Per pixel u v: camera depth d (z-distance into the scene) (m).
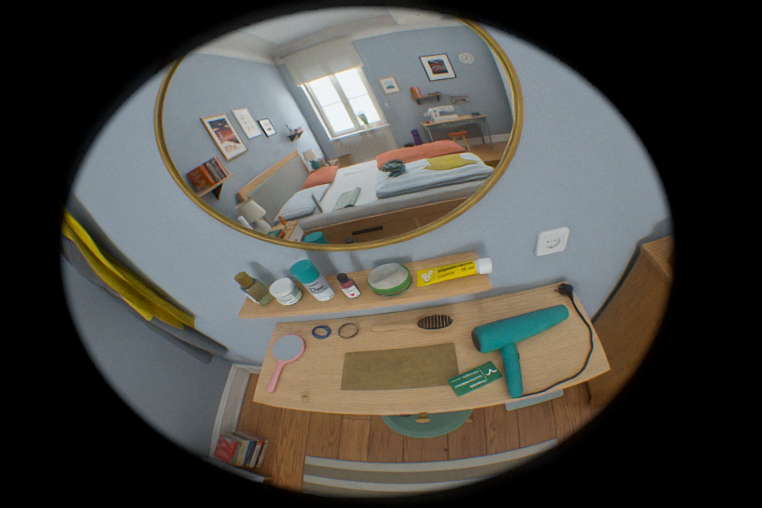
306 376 0.580
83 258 0.510
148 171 0.366
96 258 0.502
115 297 0.638
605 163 0.302
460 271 0.433
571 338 0.425
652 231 0.395
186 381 0.975
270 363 0.645
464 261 0.480
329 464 0.779
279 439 0.964
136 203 0.428
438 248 0.499
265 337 0.912
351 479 0.673
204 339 0.981
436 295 0.438
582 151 0.299
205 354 1.046
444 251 0.504
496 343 0.447
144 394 0.675
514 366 0.405
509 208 0.413
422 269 0.500
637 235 0.416
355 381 0.531
